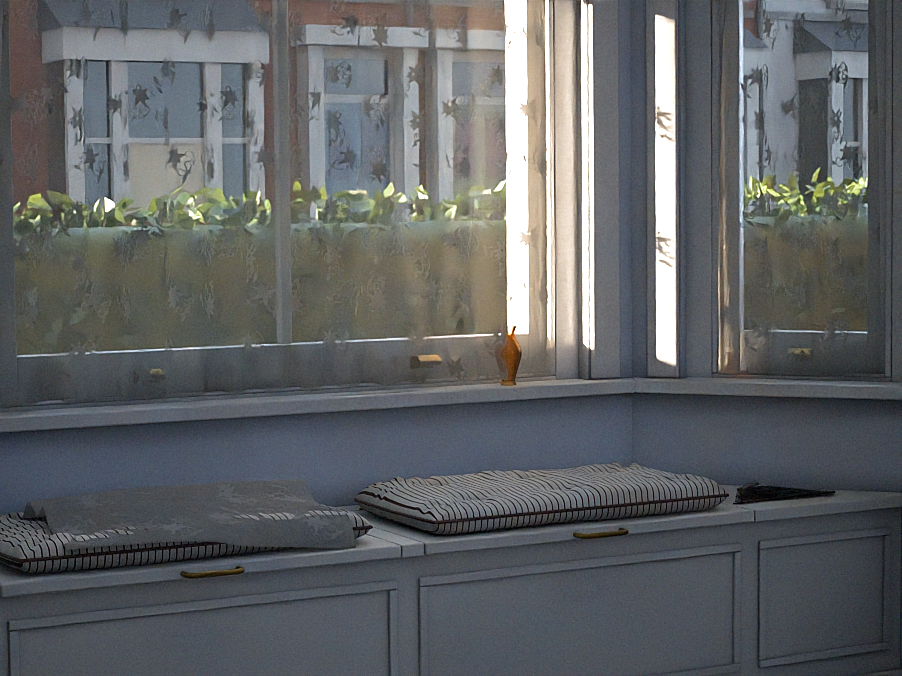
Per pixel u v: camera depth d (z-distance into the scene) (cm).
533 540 342.9
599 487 353.9
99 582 307.7
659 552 357.3
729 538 365.0
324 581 328.1
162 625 315.5
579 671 351.7
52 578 304.6
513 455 390.5
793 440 390.9
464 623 340.6
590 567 350.8
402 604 334.9
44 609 306.6
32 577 305.5
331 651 329.3
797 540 371.3
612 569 353.7
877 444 384.9
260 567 319.9
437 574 337.6
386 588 332.6
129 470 354.6
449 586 338.8
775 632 371.0
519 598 345.3
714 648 364.8
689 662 362.4
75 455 349.9
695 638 362.7
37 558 305.5
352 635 331.0
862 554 379.4
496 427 388.4
